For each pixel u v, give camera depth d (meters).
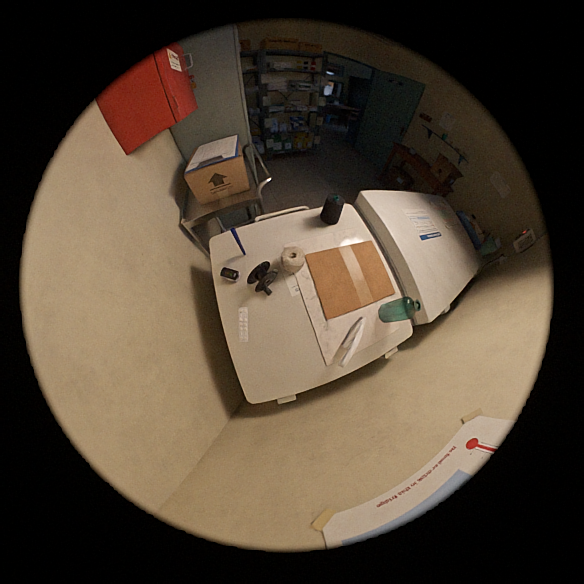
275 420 0.376
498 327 0.126
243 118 0.501
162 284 0.375
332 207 0.445
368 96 0.967
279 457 0.193
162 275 0.383
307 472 0.133
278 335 0.418
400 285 0.540
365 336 0.410
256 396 0.363
